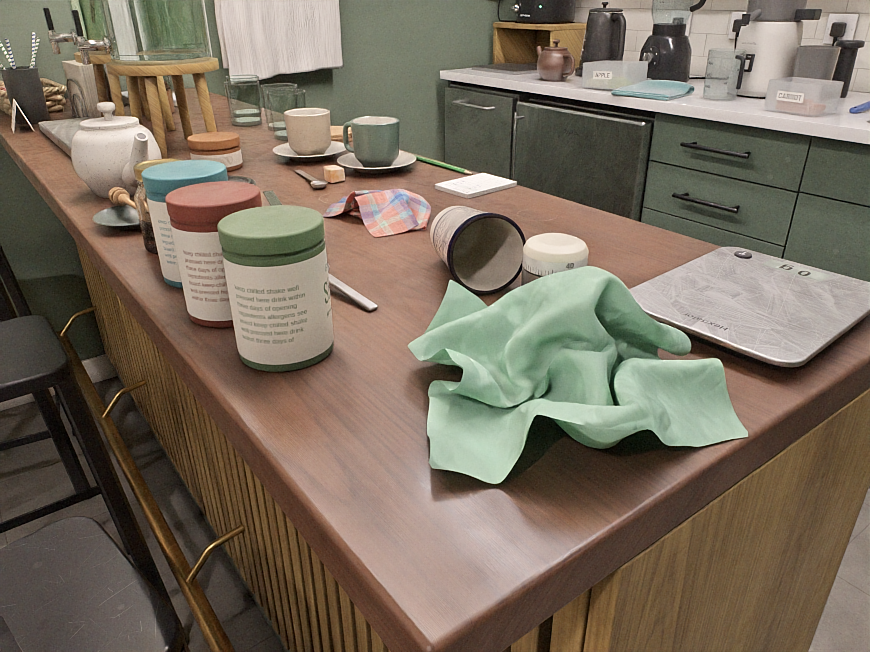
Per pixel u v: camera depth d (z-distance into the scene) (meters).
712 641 0.566
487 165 2.532
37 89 1.532
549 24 2.491
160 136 1.193
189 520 1.673
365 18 2.393
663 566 0.440
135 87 1.264
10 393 1.021
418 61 2.587
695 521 0.445
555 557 0.358
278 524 1.026
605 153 2.066
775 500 0.531
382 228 0.840
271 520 1.054
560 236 0.637
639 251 0.773
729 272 0.668
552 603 0.363
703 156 1.847
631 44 2.582
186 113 1.345
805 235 1.681
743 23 1.815
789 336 0.545
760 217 1.763
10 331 1.171
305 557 0.955
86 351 2.223
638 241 0.804
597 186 2.128
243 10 2.051
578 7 2.733
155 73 1.145
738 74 1.793
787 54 1.831
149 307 0.646
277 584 1.151
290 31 2.162
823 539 0.669
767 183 1.723
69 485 1.795
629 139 1.981
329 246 0.796
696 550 0.466
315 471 0.424
